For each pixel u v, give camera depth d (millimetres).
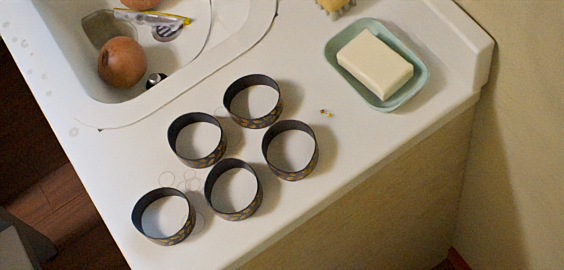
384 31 841
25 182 1758
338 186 785
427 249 1335
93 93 916
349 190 808
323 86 841
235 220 780
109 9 1108
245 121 814
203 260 772
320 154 804
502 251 1163
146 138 850
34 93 909
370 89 817
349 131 810
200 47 1047
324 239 938
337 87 837
